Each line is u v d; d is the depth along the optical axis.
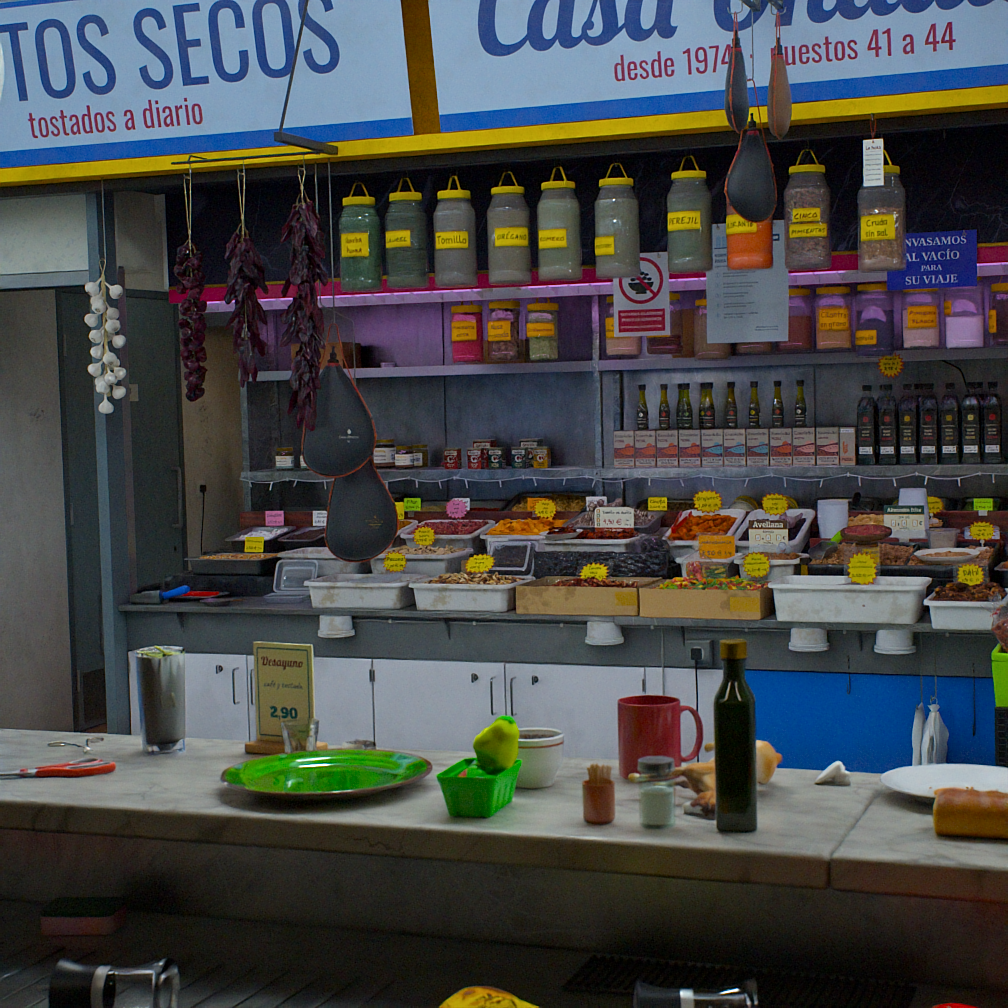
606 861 1.996
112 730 6.907
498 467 7.394
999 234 6.075
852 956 2.066
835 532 6.581
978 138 6.079
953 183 6.118
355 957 2.180
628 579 6.473
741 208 5.494
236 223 7.111
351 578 6.843
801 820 2.059
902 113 5.579
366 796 2.239
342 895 2.298
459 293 6.928
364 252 6.294
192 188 7.048
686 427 7.086
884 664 5.915
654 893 2.147
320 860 2.306
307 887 2.315
